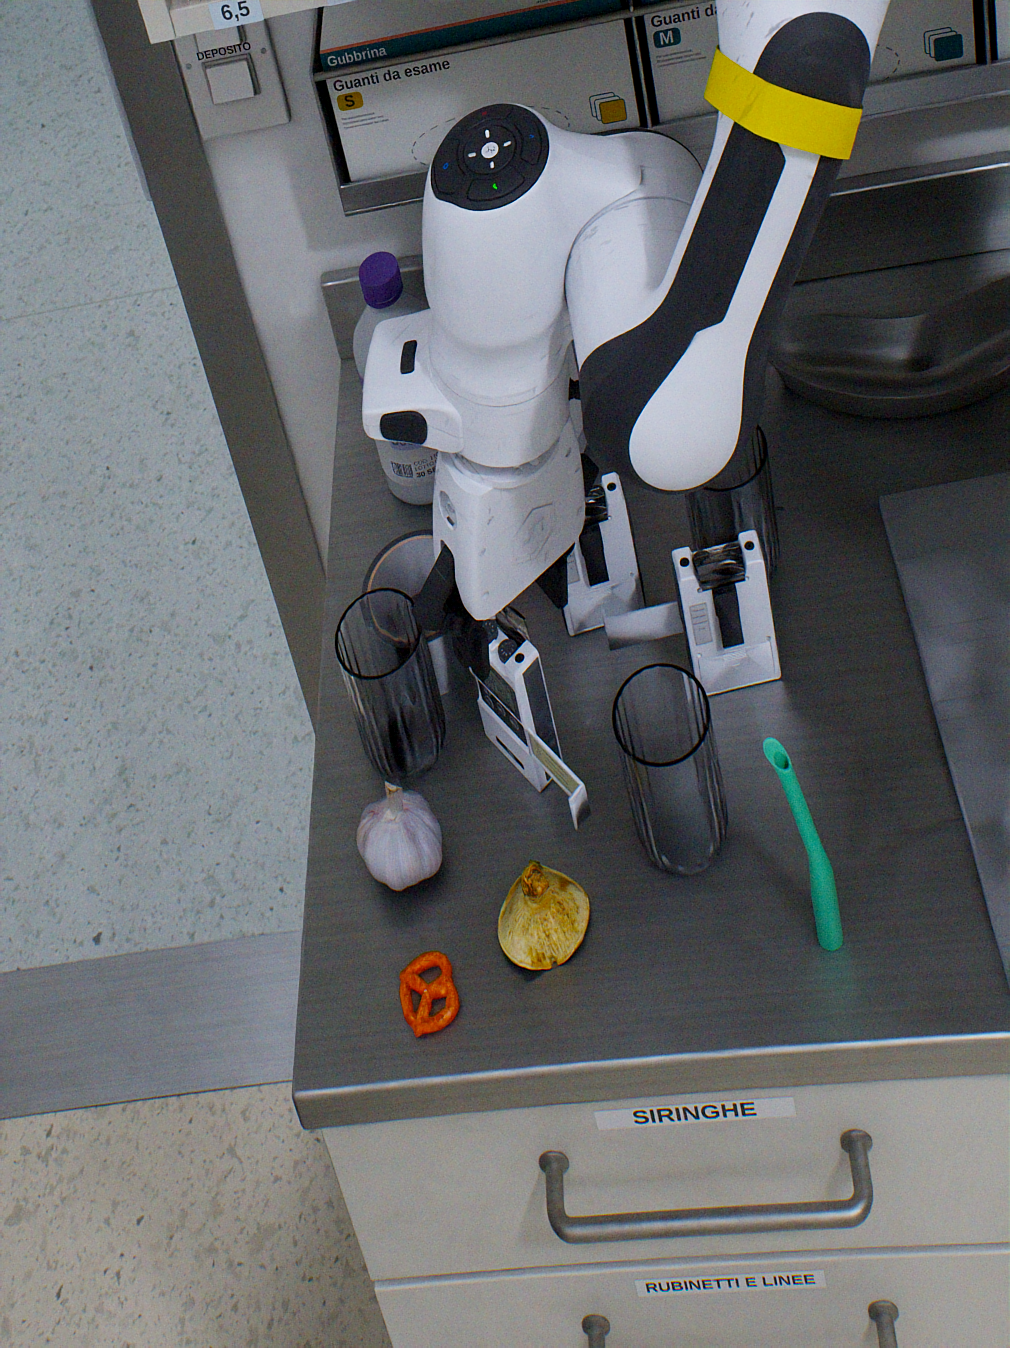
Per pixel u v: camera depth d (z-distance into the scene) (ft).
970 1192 4.307
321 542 6.152
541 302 3.681
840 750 4.468
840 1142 4.261
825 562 4.812
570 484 4.135
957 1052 4.014
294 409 5.882
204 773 8.604
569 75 4.919
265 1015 7.775
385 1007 4.332
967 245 5.352
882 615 4.675
